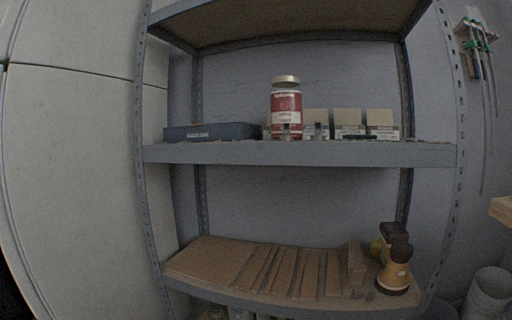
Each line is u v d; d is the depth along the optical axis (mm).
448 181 582
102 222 520
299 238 809
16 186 259
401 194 653
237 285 556
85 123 466
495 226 475
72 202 424
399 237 500
